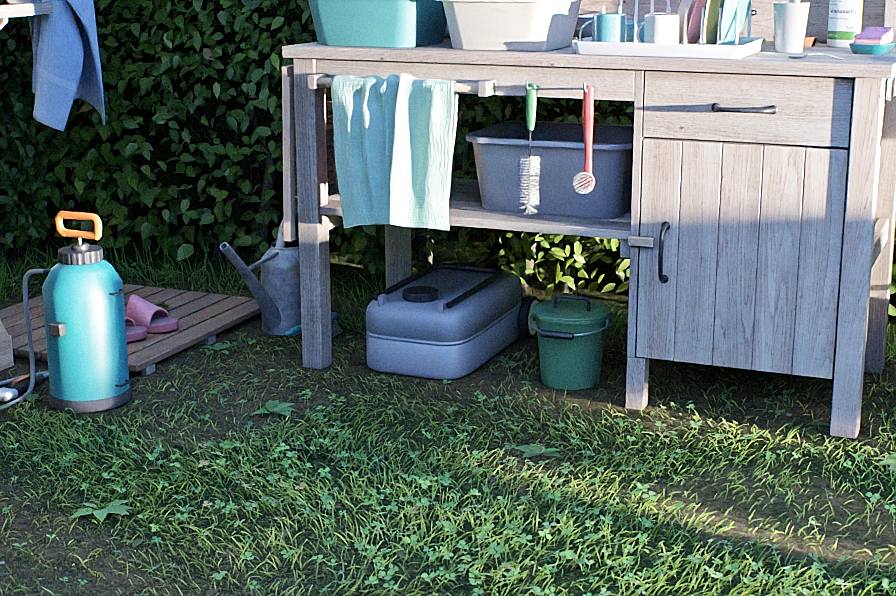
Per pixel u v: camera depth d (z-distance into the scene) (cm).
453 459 305.3
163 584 246.6
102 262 335.1
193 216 475.5
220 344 386.2
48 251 510.0
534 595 242.0
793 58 307.9
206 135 480.0
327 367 370.9
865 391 349.6
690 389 351.7
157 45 463.4
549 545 260.0
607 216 341.6
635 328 332.4
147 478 288.0
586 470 295.2
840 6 336.5
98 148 484.0
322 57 345.2
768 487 286.9
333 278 436.0
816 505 279.7
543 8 325.1
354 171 344.0
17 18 465.3
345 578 248.7
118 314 335.5
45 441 316.9
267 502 276.2
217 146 467.3
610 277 451.1
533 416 331.2
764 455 306.8
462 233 439.8
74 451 310.7
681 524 269.7
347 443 309.9
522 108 429.2
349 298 439.7
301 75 350.7
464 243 441.6
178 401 344.0
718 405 339.7
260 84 467.4
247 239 476.5
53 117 419.1
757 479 293.3
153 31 461.1
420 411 336.2
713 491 287.0
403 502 282.1
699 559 254.0
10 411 337.1
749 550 259.3
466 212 350.3
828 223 308.6
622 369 368.2
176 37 461.3
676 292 326.6
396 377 362.3
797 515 273.6
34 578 248.9
